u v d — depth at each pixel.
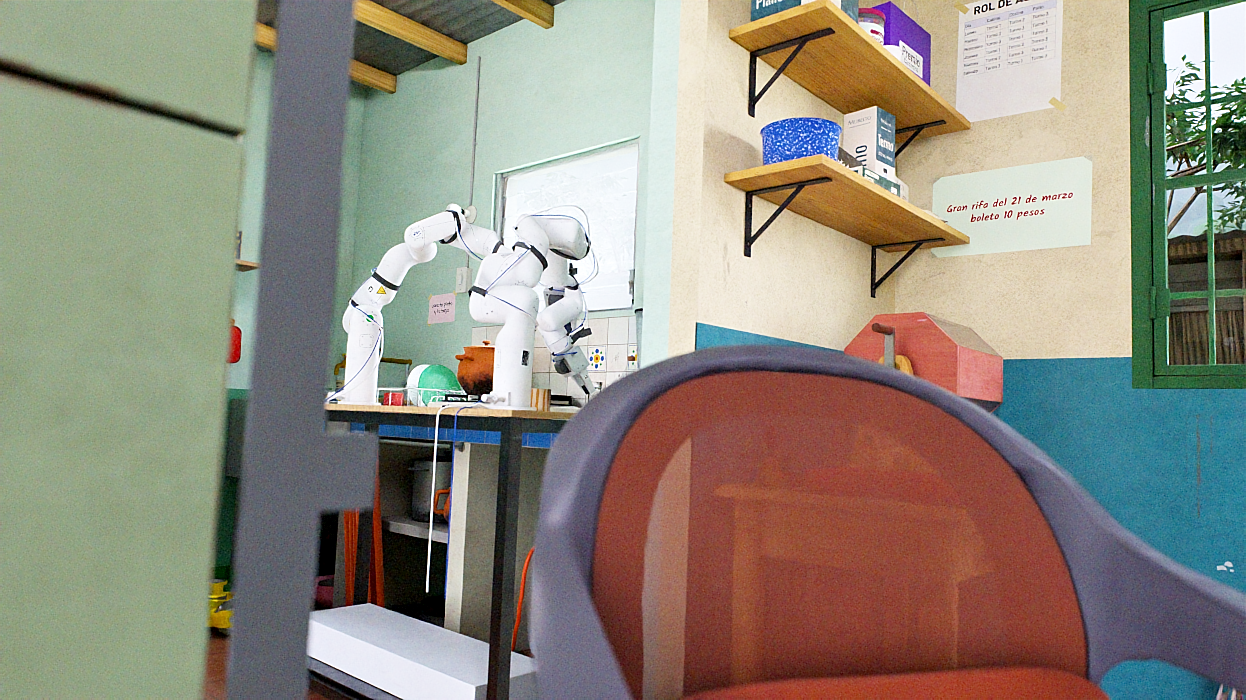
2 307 0.325
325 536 3.943
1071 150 2.194
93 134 0.350
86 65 0.349
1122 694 2.008
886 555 0.695
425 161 4.216
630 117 3.282
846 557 0.685
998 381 2.053
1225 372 1.930
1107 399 2.085
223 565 4.037
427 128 4.230
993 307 2.292
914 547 0.703
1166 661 0.641
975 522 0.719
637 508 0.621
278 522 0.403
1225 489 1.909
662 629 0.597
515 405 2.002
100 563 0.349
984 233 2.325
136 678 0.358
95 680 0.346
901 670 0.671
